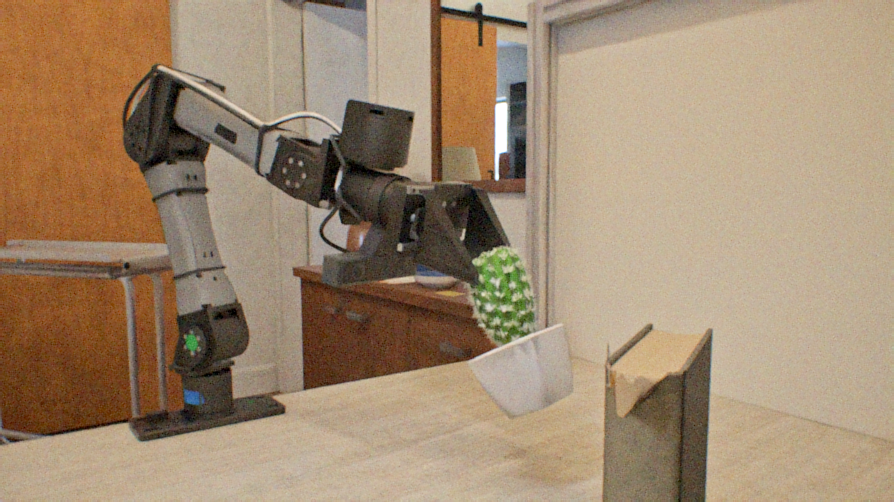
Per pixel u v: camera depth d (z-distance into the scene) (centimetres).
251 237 365.1
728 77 96.4
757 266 94.8
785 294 91.8
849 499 67.1
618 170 113.5
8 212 295.0
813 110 87.2
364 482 71.4
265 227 369.2
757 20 92.4
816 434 85.0
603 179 116.3
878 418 83.4
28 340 303.5
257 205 365.5
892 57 79.5
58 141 303.6
